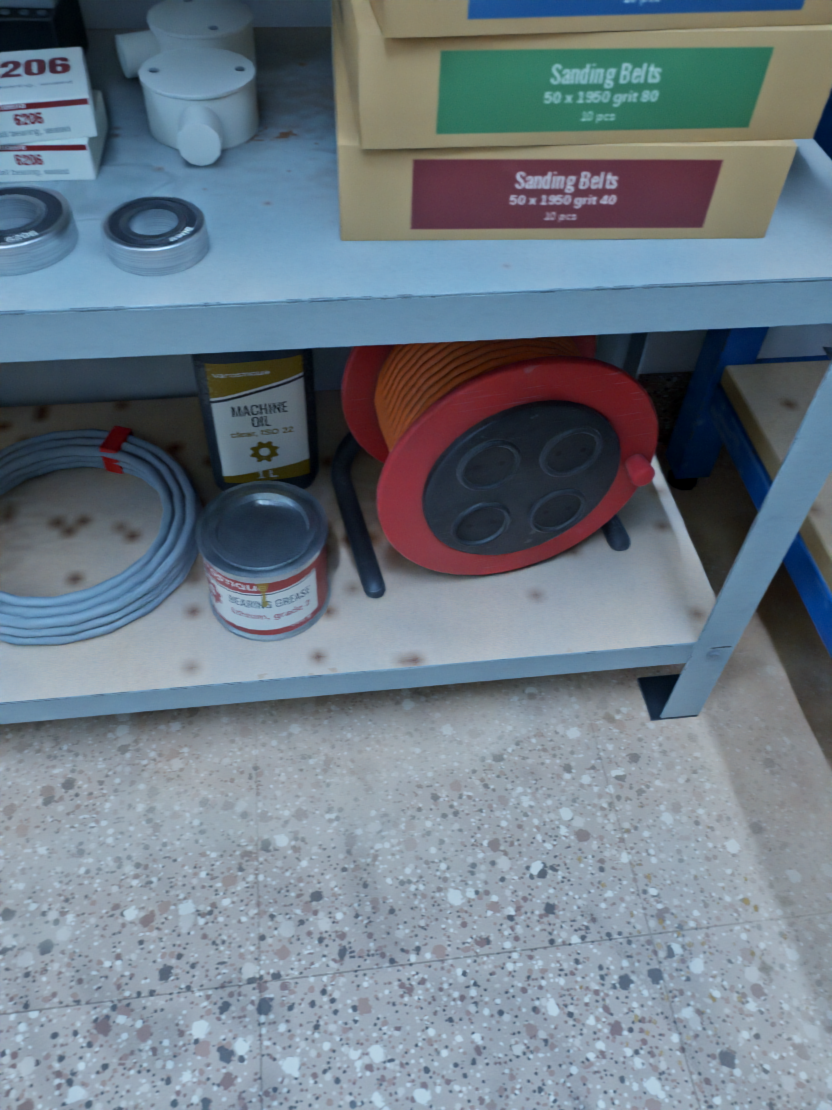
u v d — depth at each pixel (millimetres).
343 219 472
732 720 833
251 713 818
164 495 784
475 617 748
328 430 887
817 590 744
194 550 769
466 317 468
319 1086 632
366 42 403
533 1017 666
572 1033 660
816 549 745
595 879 733
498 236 487
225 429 758
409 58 410
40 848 732
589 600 764
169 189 510
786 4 417
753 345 868
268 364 714
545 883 729
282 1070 637
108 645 717
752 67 433
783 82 440
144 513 808
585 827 761
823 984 688
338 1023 658
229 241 478
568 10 402
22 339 445
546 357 604
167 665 707
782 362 922
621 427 669
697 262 482
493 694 841
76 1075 631
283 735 806
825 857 752
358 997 670
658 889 730
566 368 610
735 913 720
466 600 759
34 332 443
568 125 443
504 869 736
